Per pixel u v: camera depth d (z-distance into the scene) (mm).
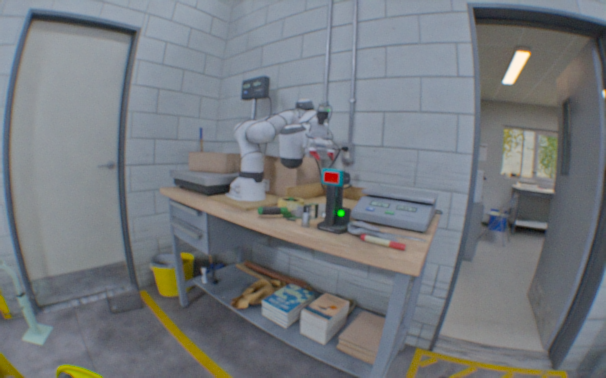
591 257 773
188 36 1699
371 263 644
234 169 1454
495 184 4141
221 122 2099
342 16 1382
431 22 1091
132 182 1531
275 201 1169
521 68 2323
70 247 1174
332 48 1444
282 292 1362
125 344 976
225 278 1639
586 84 846
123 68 1380
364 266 1429
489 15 964
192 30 1714
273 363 1118
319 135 916
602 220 718
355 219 980
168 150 1762
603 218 711
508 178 3957
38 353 550
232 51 1988
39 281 921
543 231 3553
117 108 1413
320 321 1068
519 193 3392
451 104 1098
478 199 2537
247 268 1780
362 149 1393
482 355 1059
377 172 1353
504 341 1132
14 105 719
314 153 821
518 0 786
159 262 1662
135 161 1534
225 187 1286
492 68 2624
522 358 921
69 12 827
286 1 1620
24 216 863
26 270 829
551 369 728
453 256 1137
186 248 1989
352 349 981
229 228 1295
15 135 766
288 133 946
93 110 1255
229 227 1294
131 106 1439
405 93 1227
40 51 786
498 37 1834
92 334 932
